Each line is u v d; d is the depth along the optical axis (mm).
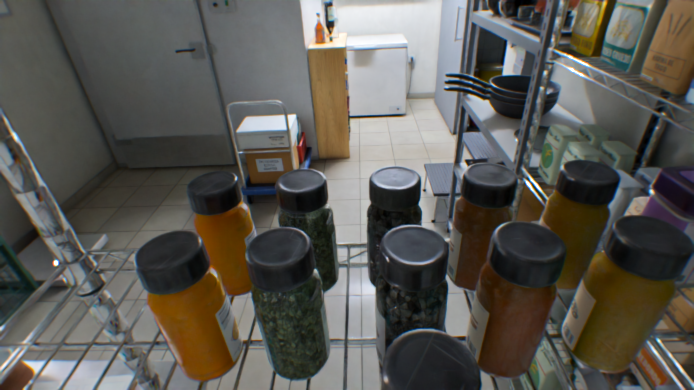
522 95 1588
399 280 195
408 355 146
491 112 1782
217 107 3166
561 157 1114
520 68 2127
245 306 2037
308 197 257
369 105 4289
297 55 2990
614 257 205
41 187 324
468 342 250
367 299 2038
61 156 2912
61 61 2938
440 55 4279
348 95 3828
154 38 2864
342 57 3009
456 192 2467
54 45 2874
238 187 275
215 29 2890
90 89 3166
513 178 257
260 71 3064
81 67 3064
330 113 3274
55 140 2859
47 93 2797
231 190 267
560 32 1030
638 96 1309
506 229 210
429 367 142
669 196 271
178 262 200
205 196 258
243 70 3062
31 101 2657
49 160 2798
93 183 3244
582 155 977
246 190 2780
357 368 1694
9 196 2467
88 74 3095
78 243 364
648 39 763
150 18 2785
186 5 2734
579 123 1620
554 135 1125
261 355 1774
